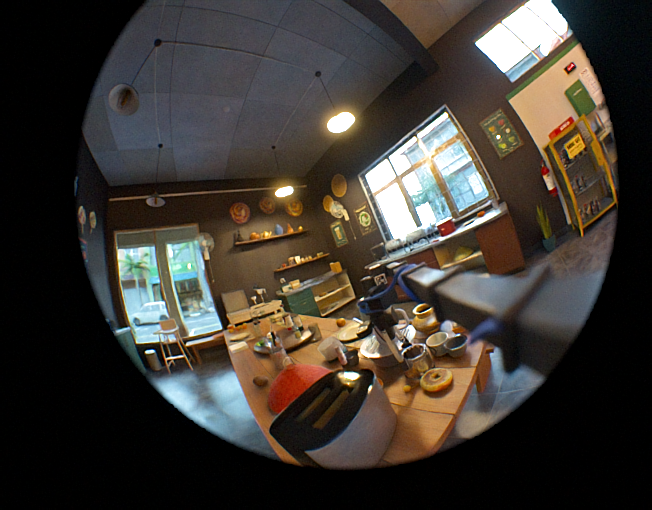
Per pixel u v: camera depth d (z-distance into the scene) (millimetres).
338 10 1745
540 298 57
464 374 305
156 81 1350
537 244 1708
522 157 1885
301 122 3560
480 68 2135
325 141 4507
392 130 3479
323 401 241
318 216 5352
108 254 1448
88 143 927
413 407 267
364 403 217
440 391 287
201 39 1326
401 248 3471
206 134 2665
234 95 2321
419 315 675
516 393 317
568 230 1327
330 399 245
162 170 2681
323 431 148
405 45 2058
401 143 3340
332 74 2758
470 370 307
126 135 1542
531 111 1680
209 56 1582
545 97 1460
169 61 1275
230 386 1207
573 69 926
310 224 5126
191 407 580
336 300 4442
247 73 2108
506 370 53
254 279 3519
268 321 1811
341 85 3055
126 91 662
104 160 1422
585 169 1103
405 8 1882
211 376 1380
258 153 3848
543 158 1581
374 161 3801
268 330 1445
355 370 562
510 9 1409
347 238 4541
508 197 2080
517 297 69
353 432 152
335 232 4846
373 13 1519
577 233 1112
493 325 71
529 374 372
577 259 824
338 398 270
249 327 1662
